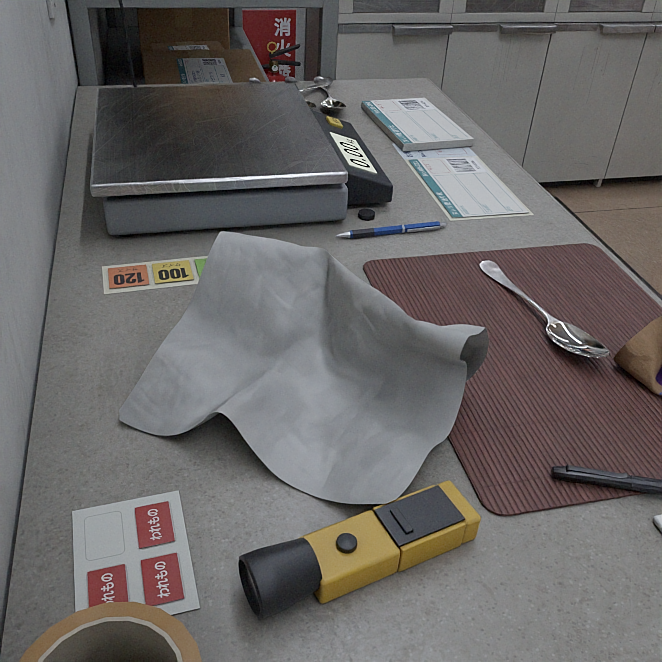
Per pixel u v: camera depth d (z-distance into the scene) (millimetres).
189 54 1649
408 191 968
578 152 2746
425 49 2372
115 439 575
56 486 534
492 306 751
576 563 502
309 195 845
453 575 490
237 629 450
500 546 511
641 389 654
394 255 830
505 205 944
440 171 1021
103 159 822
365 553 471
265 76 2152
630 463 579
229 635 447
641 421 620
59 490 531
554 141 2693
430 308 742
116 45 2329
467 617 465
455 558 501
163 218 819
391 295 758
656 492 549
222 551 496
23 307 613
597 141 2736
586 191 2849
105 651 412
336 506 532
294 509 528
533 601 477
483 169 1034
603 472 552
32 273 670
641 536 524
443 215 917
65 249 804
